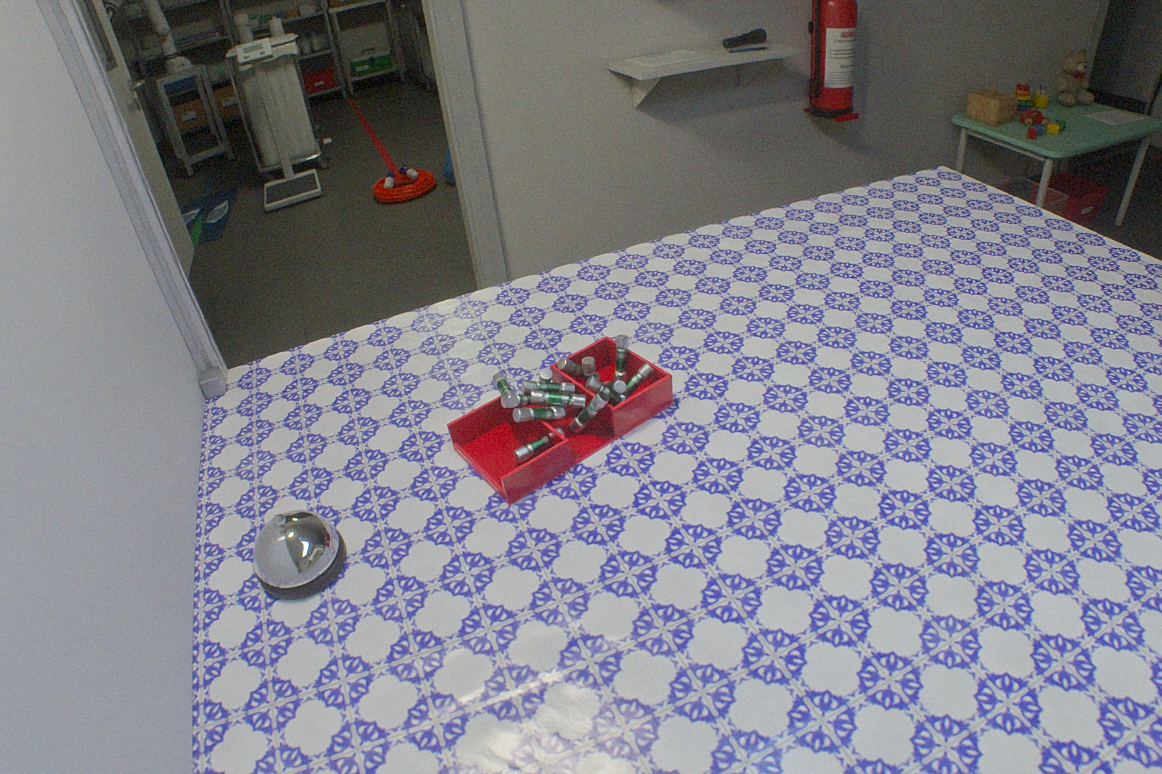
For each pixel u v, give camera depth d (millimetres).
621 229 2268
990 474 574
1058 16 2587
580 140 2042
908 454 609
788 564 529
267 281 3061
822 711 423
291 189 3973
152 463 561
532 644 495
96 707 339
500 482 635
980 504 548
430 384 780
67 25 567
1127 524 503
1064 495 540
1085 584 465
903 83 2430
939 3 2298
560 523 592
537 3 1768
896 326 779
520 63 1842
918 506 557
